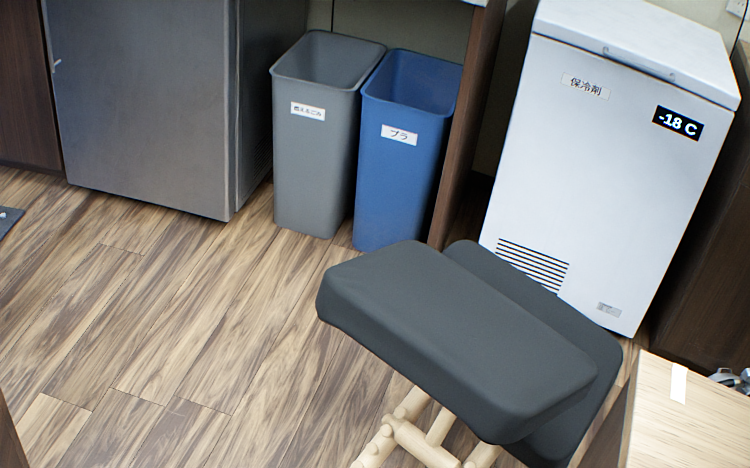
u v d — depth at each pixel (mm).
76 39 1805
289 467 1753
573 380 1152
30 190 2322
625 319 1926
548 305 1440
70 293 2053
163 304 2029
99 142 2083
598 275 1862
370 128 1800
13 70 1975
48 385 1876
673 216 1614
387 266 1242
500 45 1924
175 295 2048
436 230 1888
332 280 1165
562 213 1770
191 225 2213
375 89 1837
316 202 2076
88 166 2176
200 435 1798
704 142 1420
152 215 2239
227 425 1814
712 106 1341
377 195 1968
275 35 1916
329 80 2060
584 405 1382
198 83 1797
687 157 1474
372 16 2021
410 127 1748
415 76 1939
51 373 1897
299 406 1848
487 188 2349
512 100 2055
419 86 1959
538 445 1401
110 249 2153
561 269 1905
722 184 1545
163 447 1778
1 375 1894
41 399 1852
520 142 1669
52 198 2295
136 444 1782
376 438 1600
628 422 724
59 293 2054
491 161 2263
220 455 1768
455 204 2119
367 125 1797
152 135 1993
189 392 1867
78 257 2135
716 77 1324
